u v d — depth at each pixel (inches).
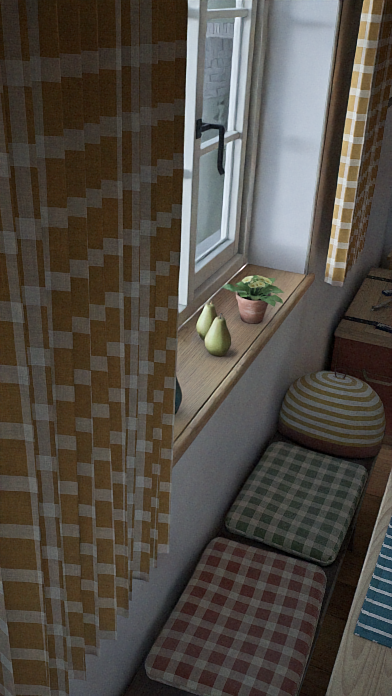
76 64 22.64
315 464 79.41
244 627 59.21
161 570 59.23
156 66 27.45
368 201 87.99
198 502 65.12
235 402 69.49
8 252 21.52
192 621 59.18
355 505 74.44
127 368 32.37
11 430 24.72
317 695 75.03
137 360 32.13
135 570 40.43
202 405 59.48
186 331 71.65
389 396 112.68
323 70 76.44
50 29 20.94
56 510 28.09
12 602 28.82
